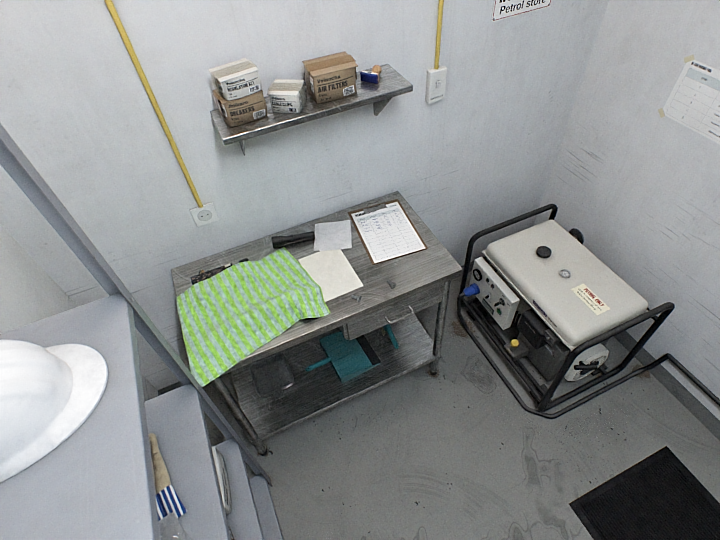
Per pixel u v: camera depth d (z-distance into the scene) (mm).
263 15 1240
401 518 1844
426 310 2529
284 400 2005
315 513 1874
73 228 753
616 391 2152
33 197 719
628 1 1659
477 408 2133
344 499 1903
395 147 1771
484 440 2033
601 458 1956
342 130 1609
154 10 1127
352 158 1716
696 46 1503
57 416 718
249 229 1739
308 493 1927
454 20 1501
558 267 1949
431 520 1833
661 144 1734
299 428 2118
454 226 2308
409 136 1763
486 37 1601
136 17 1121
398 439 2057
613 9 1723
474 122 1862
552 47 1765
